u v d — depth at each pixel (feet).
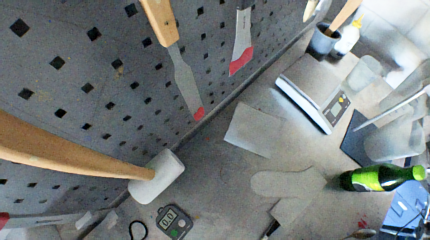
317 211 1.096
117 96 0.524
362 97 1.536
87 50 0.341
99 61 0.389
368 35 2.231
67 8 0.239
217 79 1.028
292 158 1.305
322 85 1.372
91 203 0.816
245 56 0.751
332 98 1.382
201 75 0.856
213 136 1.424
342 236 0.975
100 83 0.437
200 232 1.088
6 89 0.214
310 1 0.877
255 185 1.221
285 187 1.197
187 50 0.642
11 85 0.221
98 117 0.511
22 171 0.338
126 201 1.194
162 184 0.803
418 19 1.319
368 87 1.595
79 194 0.669
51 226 0.601
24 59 0.222
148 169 0.731
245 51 0.718
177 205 1.183
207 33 0.656
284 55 1.822
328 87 1.361
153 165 0.812
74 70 0.344
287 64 1.757
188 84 0.574
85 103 0.434
